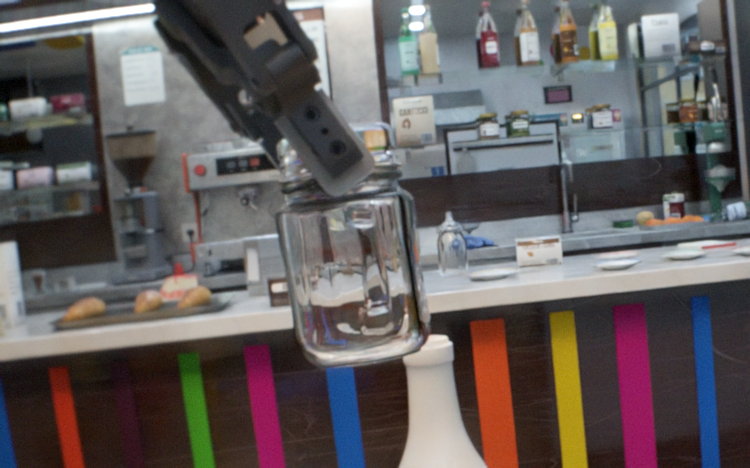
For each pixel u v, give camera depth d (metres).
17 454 2.116
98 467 2.150
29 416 2.112
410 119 4.204
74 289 3.763
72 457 2.132
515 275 2.370
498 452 2.287
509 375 2.277
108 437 2.147
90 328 2.075
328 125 0.375
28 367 2.100
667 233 3.989
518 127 4.265
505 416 2.280
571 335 2.283
